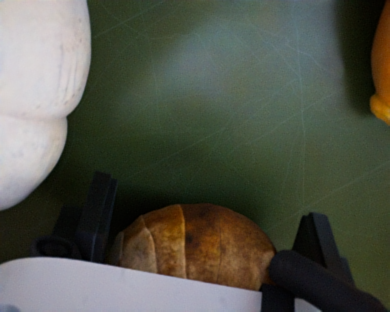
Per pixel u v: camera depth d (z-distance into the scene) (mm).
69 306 132
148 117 229
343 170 245
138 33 221
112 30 220
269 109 235
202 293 145
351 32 233
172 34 223
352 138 243
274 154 239
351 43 234
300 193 245
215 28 225
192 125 232
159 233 206
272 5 226
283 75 233
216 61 228
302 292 143
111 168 231
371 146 245
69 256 174
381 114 226
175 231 206
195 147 234
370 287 260
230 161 237
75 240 182
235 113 233
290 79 233
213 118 232
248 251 206
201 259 201
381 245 256
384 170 248
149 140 231
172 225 208
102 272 144
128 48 222
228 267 202
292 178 243
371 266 257
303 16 228
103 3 217
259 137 237
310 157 242
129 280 144
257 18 226
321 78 235
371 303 132
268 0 225
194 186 237
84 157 229
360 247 254
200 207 216
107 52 221
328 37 232
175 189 237
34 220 231
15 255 233
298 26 229
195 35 224
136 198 235
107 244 238
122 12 219
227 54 228
